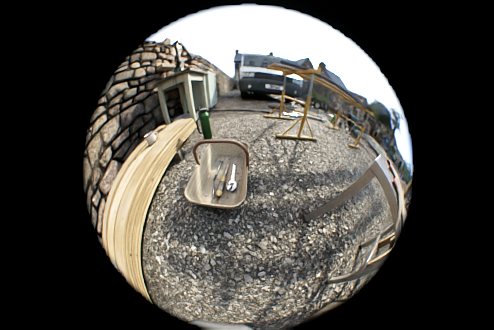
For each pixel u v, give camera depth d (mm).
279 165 652
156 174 412
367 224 268
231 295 160
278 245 326
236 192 499
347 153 852
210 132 844
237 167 623
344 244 255
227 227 382
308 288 144
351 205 407
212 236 345
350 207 400
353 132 1487
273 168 625
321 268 209
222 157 688
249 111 1501
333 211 405
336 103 3598
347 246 237
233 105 2043
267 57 2180
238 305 116
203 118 718
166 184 511
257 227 386
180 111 1443
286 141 886
